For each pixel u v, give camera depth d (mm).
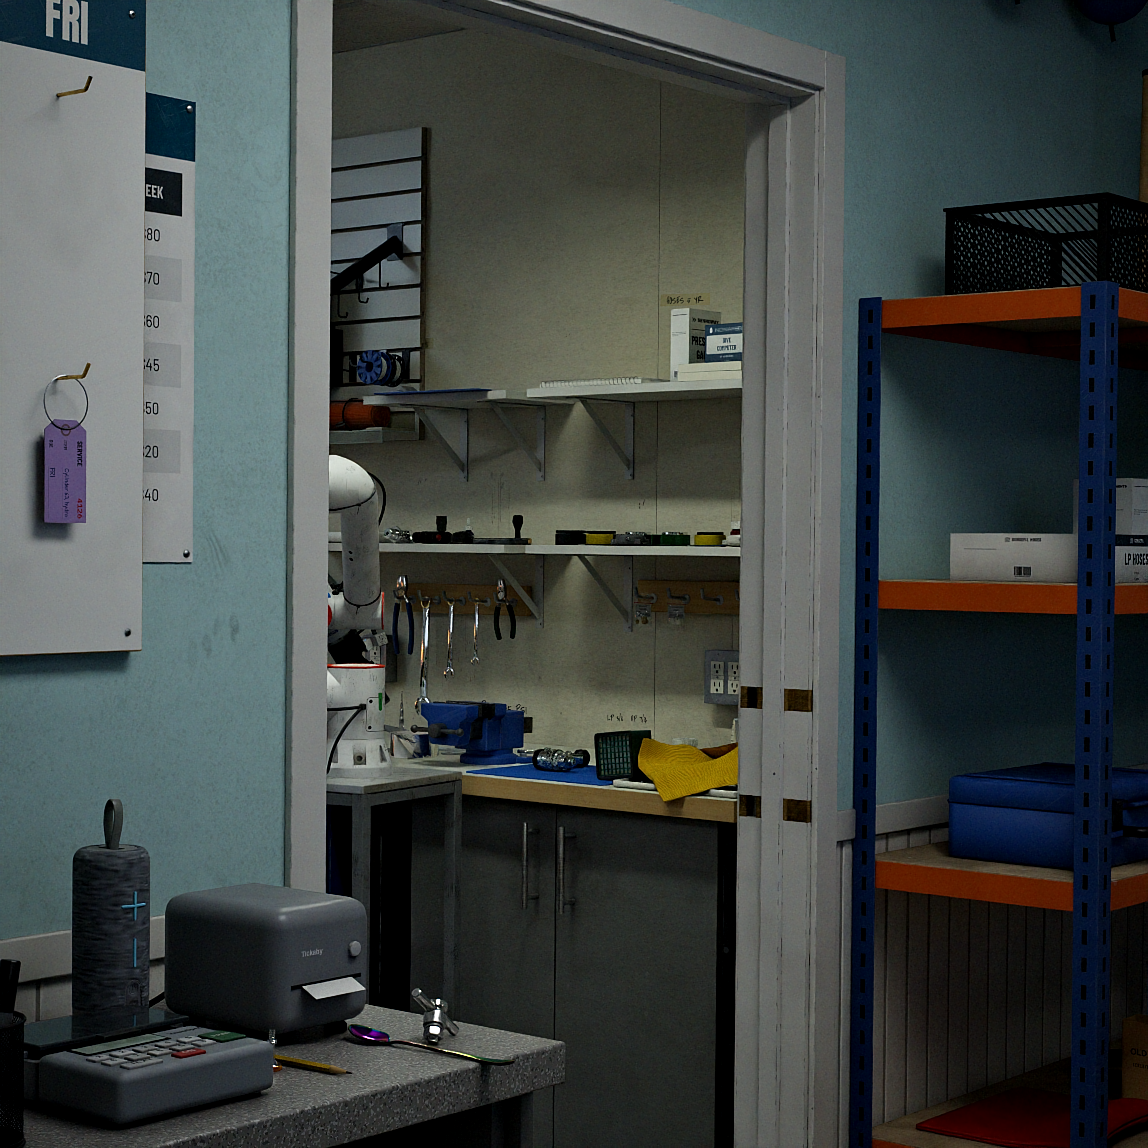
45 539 2212
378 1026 2223
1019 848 3304
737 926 3374
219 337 2405
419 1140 2234
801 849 3290
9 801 2209
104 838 2299
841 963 3363
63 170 2221
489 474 5350
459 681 5415
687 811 4191
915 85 3477
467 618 5397
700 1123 4220
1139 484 3573
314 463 2500
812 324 3272
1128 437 4056
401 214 5500
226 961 2149
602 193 5128
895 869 3329
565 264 5198
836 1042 3355
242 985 2135
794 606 3295
